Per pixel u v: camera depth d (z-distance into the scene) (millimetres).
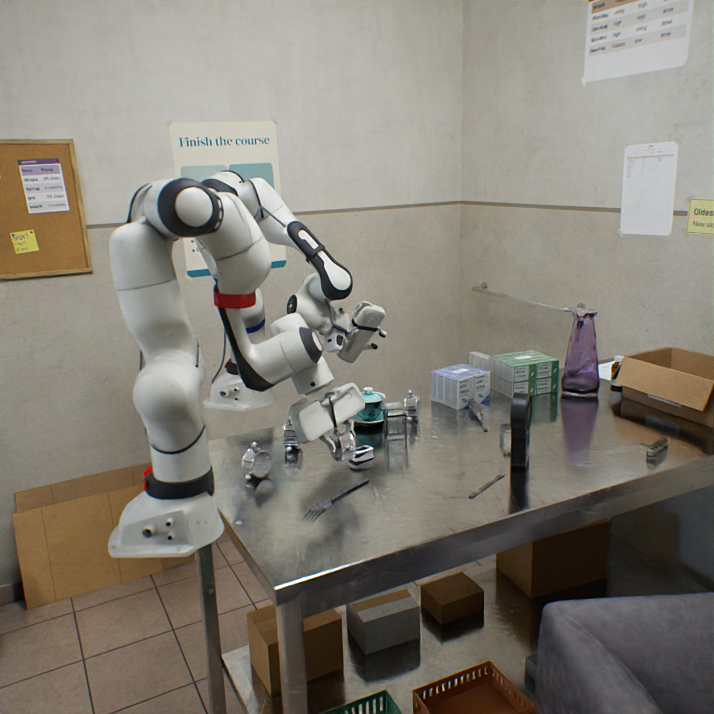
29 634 2590
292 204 2931
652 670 1390
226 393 2164
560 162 2698
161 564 2937
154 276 1262
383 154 3067
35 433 2682
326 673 1979
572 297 2747
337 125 2942
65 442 2739
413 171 3153
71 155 2506
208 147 2725
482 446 1827
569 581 2324
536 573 2262
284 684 1355
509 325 3116
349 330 2133
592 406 2089
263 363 1473
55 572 2762
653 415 2004
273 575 1291
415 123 3103
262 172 2843
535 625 2153
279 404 3116
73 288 2623
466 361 3456
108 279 2671
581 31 2520
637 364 2077
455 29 3087
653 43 2271
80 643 2529
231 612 2653
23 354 2599
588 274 2655
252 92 2755
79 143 2525
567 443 1829
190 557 2996
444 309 3401
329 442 1587
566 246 2734
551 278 2835
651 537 2590
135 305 1268
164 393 1239
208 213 1254
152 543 1386
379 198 3107
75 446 2759
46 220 2522
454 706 1849
